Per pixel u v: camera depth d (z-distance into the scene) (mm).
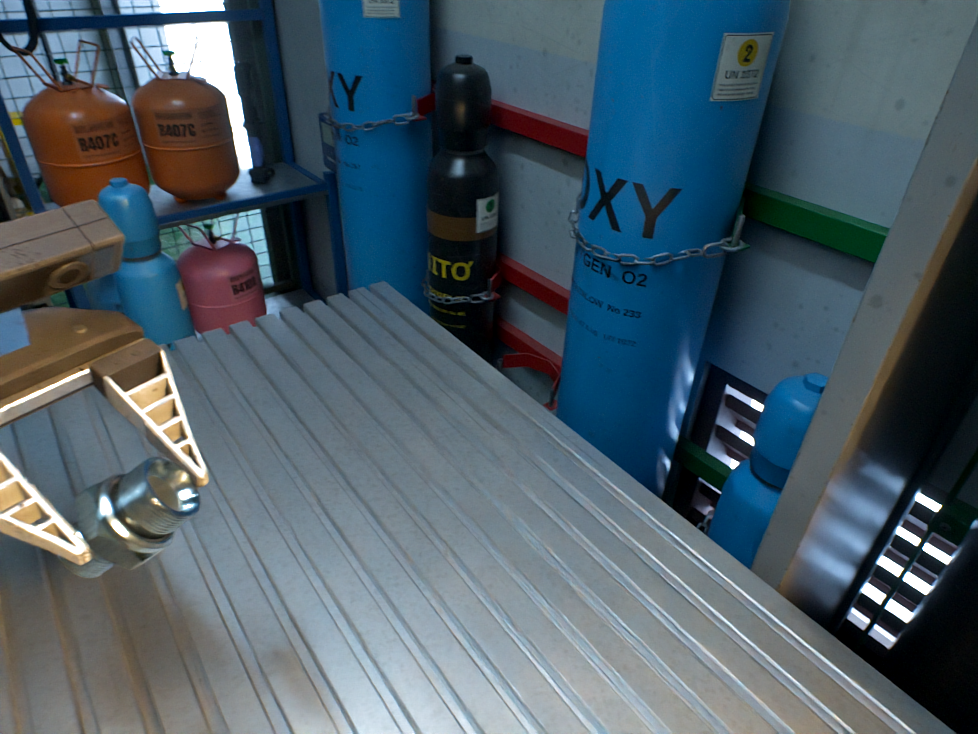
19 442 635
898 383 562
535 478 603
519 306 1527
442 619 480
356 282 1574
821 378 869
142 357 336
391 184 1409
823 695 442
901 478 834
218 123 1783
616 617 486
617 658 459
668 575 523
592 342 973
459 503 574
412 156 1398
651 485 1120
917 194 393
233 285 2017
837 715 431
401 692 433
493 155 1413
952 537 882
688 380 1015
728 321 1083
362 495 578
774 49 745
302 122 2111
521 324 1545
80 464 597
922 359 578
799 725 425
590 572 518
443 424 662
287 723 416
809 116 870
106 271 326
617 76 776
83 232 304
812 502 527
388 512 563
